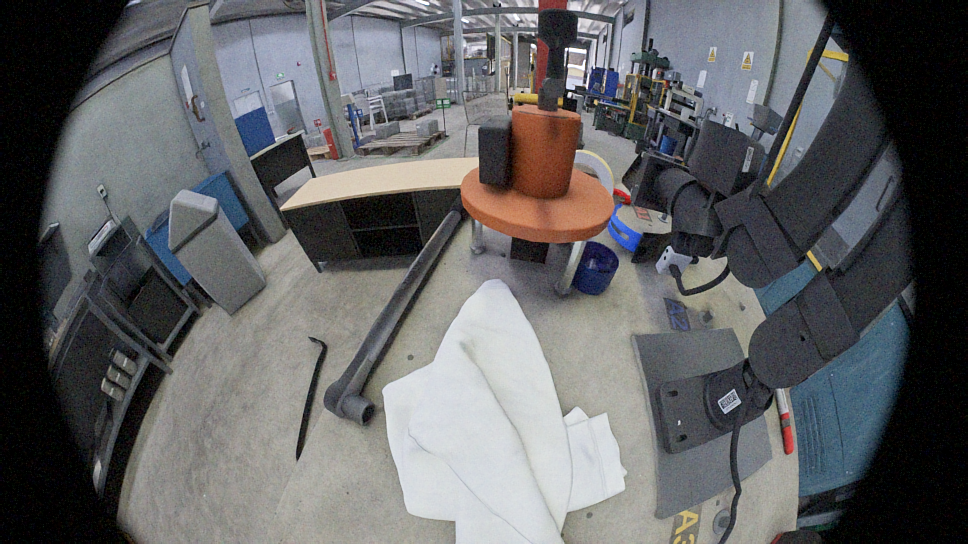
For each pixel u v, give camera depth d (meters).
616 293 0.283
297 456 0.576
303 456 0.149
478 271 0.317
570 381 0.209
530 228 0.195
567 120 0.169
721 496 0.085
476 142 2.998
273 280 1.270
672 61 2.329
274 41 3.164
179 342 0.837
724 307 0.248
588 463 0.142
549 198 0.228
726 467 0.101
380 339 0.223
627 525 0.102
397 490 0.141
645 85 2.890
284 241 1.579
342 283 1.241
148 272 0.679
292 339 0.975
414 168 1.094
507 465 0.133
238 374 0.793
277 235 1.568
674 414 0.153
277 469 0.533
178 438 0.415
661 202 0.237
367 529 0.111
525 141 0.194
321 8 1.289
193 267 0.737
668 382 0.176
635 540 0.088
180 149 0.783
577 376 0.212
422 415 0.168
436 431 0.150
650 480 0.127
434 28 9.812
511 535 0.108
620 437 0.163
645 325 0.246
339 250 1.172
